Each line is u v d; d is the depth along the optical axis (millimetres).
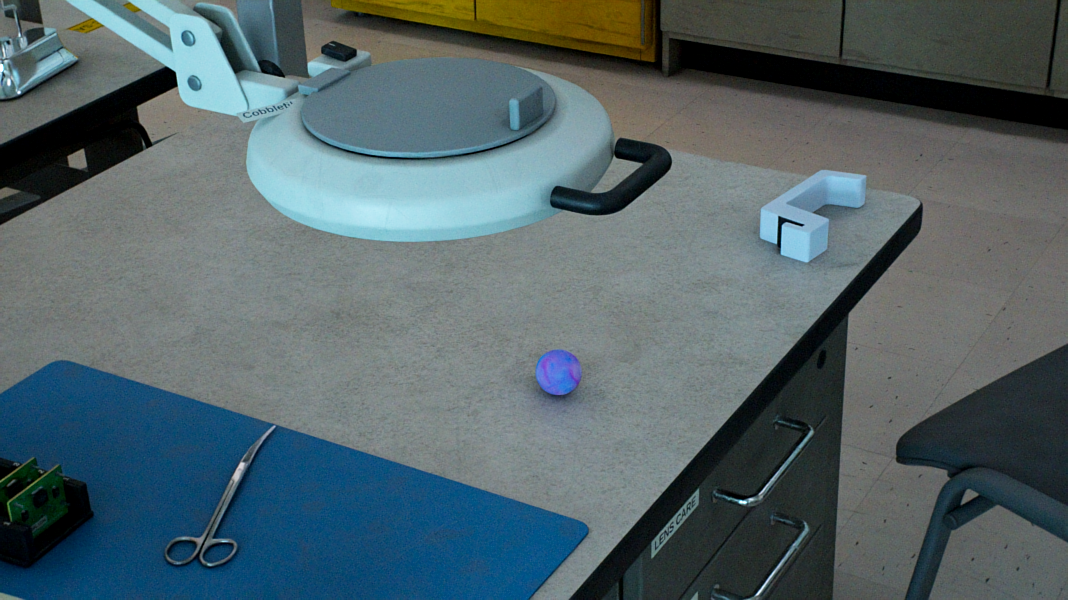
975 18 3680
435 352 1417
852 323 3066
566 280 1521
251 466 1275
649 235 1593
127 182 1740
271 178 911
